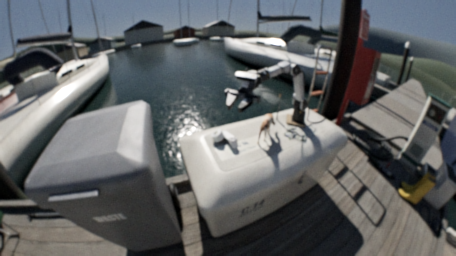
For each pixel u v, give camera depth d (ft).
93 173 0.967
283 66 2.309
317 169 2.899
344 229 2.478
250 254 2.433
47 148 1.126
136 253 2.282
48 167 0.879
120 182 1.006
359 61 4.223
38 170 0.815
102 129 1.471
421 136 2.816
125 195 1.108
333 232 2.504
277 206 3.097
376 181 3.423
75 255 1.741
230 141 2.473
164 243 2.338
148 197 1.326
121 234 1.604
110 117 1.714
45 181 0.768
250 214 2.571
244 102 1.864
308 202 3.397
